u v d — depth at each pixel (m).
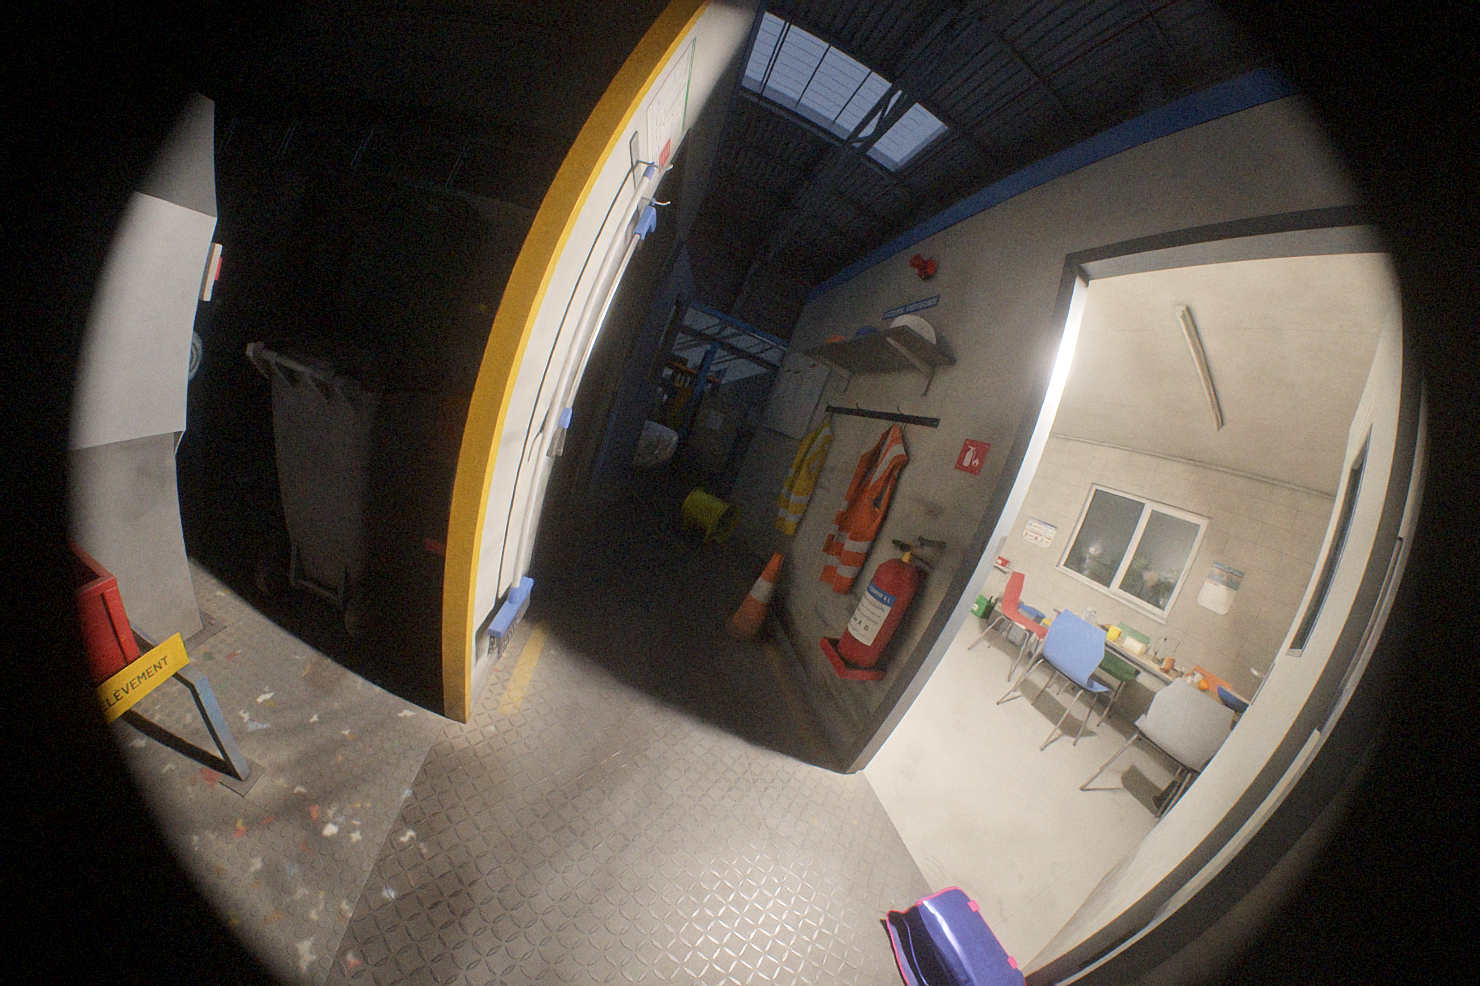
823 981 0.420
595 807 0.726
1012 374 1.028
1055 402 0.923
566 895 0.481
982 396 1.139
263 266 1.405
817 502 2.072
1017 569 3.849
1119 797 1.127
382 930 0.230
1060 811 1.041
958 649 2.708
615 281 0.927
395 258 1.569
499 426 0.638
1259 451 1.337
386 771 0.514
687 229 2.333
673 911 0.530
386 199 1.418
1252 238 0.318
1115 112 2.833
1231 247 0.380
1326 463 0.834
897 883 0.707
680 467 5.241
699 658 1.565
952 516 1.137
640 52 0.466
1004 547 4.128
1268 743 0.248
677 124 0.841
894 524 1.407
